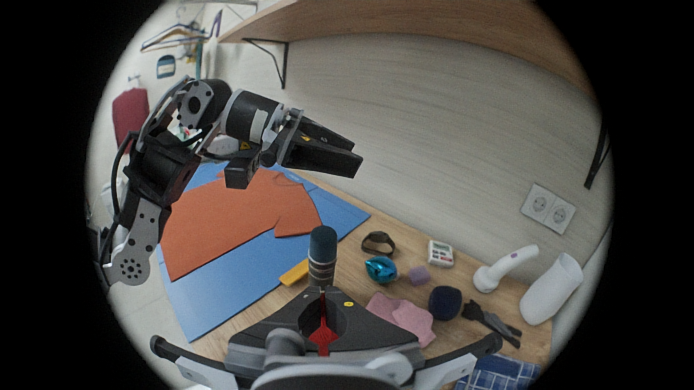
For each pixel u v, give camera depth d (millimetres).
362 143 598
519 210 368
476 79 340
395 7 241
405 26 332
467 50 322
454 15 207
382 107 514
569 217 268
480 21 189
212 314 256
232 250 397
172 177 149
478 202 436
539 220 329
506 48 242
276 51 683
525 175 338
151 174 141
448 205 493
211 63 1184
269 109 181
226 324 253
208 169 707
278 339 60
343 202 630
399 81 456
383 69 468
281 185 663
